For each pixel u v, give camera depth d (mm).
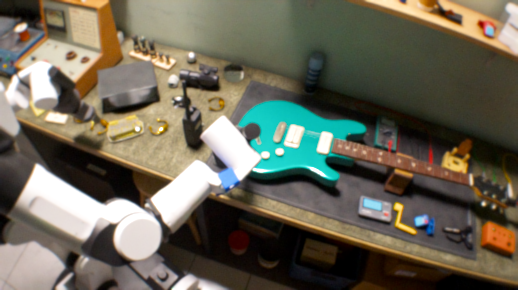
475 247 928
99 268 1028
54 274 1485
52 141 1486
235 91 1264
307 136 1067
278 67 1318
